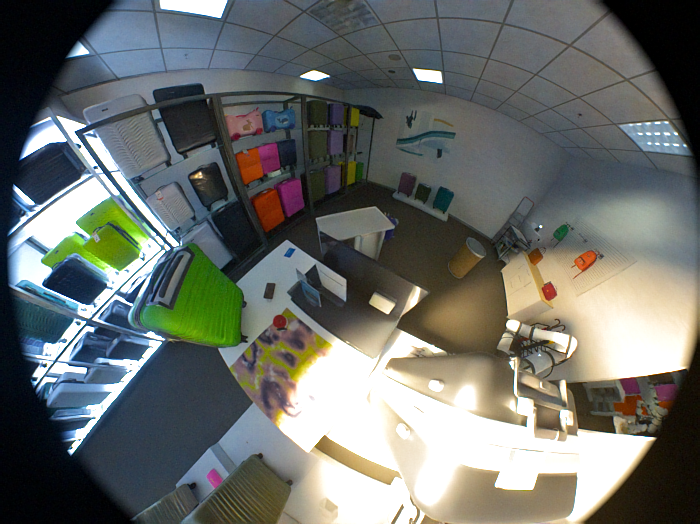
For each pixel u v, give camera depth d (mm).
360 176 3905
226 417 485
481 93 919
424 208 3387
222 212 1269
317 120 1640
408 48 579
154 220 621
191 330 211
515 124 1066
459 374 140
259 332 564
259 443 374
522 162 1424
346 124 2295
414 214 3315
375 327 554
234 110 1090
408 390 221
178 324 171
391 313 602
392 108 2390
